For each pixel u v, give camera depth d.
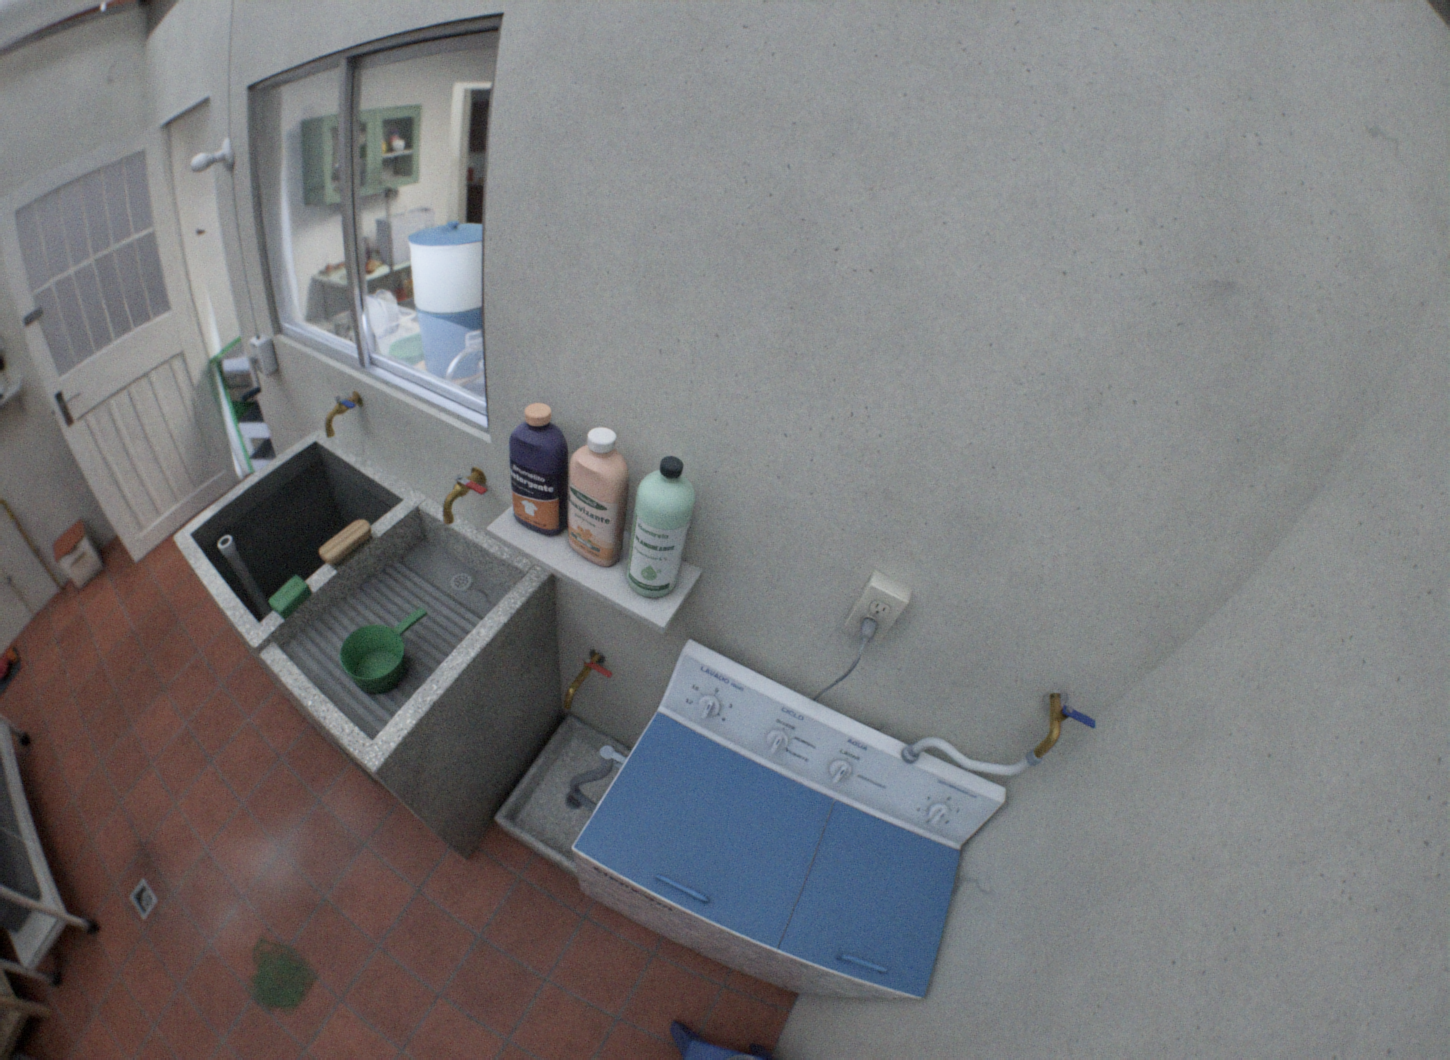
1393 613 0.216
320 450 1.369
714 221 0.591
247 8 0.474
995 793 0.929
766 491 0.820
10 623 0.981
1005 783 0.987
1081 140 0.347
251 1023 0.730
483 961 1.185
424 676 1.036
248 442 2.204
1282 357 0.340
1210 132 0.255
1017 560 0.690
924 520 0.726
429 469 1.213
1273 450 0.401
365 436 1.277
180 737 1.271
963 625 0.803
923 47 0.359
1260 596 0.465
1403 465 0.220
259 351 1.212
